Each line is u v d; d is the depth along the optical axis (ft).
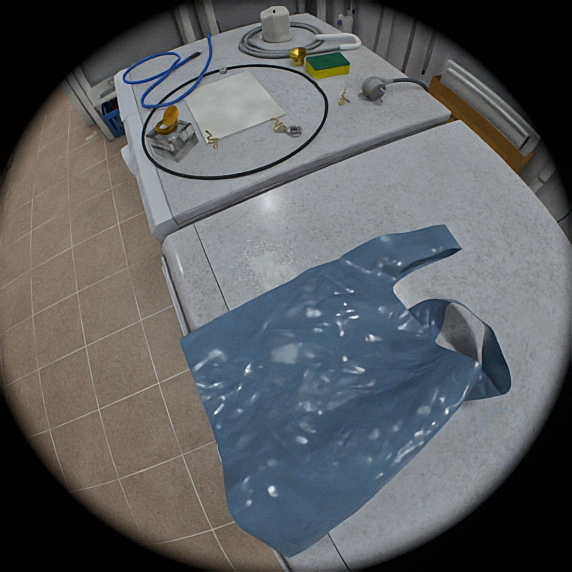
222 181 1.366
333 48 1.771
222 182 1.363
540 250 1.097
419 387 0.801
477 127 3.444
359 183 1.304
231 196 1.357
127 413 3.547
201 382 1.019
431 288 1.078
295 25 1.998
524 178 3.409
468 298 1.049
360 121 1.471
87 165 5.551
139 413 3.539
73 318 4.155
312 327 1.002
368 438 0.741
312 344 0.980
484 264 1.097
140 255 4.503
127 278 4.354
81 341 3.994
